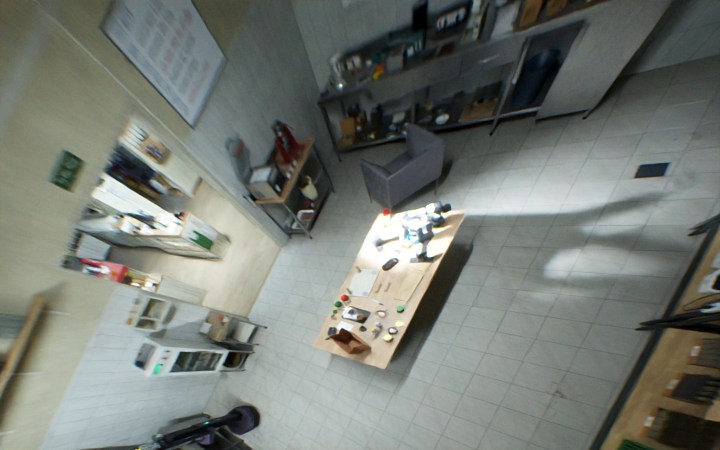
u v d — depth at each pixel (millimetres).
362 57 2452
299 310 3222
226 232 4462
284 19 2220
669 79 1918
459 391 2141
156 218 3967
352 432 2521
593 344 1796
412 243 1795
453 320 2291
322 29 2329
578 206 2021
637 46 1636
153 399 2829
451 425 2115
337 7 2146
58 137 1434
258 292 3684
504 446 1913
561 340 1888
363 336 1821
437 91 2574
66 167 1507
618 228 1871
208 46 1836
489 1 1747
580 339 1836
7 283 1512
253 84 2239
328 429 2656
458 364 2191
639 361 1559
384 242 1894
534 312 2008
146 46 1568
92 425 2355
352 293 1927
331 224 3281
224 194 2526
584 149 2088
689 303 1399
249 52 2095
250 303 3719
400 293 1736
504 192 2321
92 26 1366
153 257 5713
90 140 1545
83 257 6631
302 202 3349
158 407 2942
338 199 3320
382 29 2207
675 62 1911
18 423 1863
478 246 2327
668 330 1512
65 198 1563
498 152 2429
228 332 3413
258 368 3347
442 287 2405
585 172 2049
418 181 2333
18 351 1565
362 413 2514
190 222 3565
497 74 2294
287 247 3596
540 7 1615
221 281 4204
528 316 2021
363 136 2999
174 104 1815
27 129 1333
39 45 1250
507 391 1980
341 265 3053
